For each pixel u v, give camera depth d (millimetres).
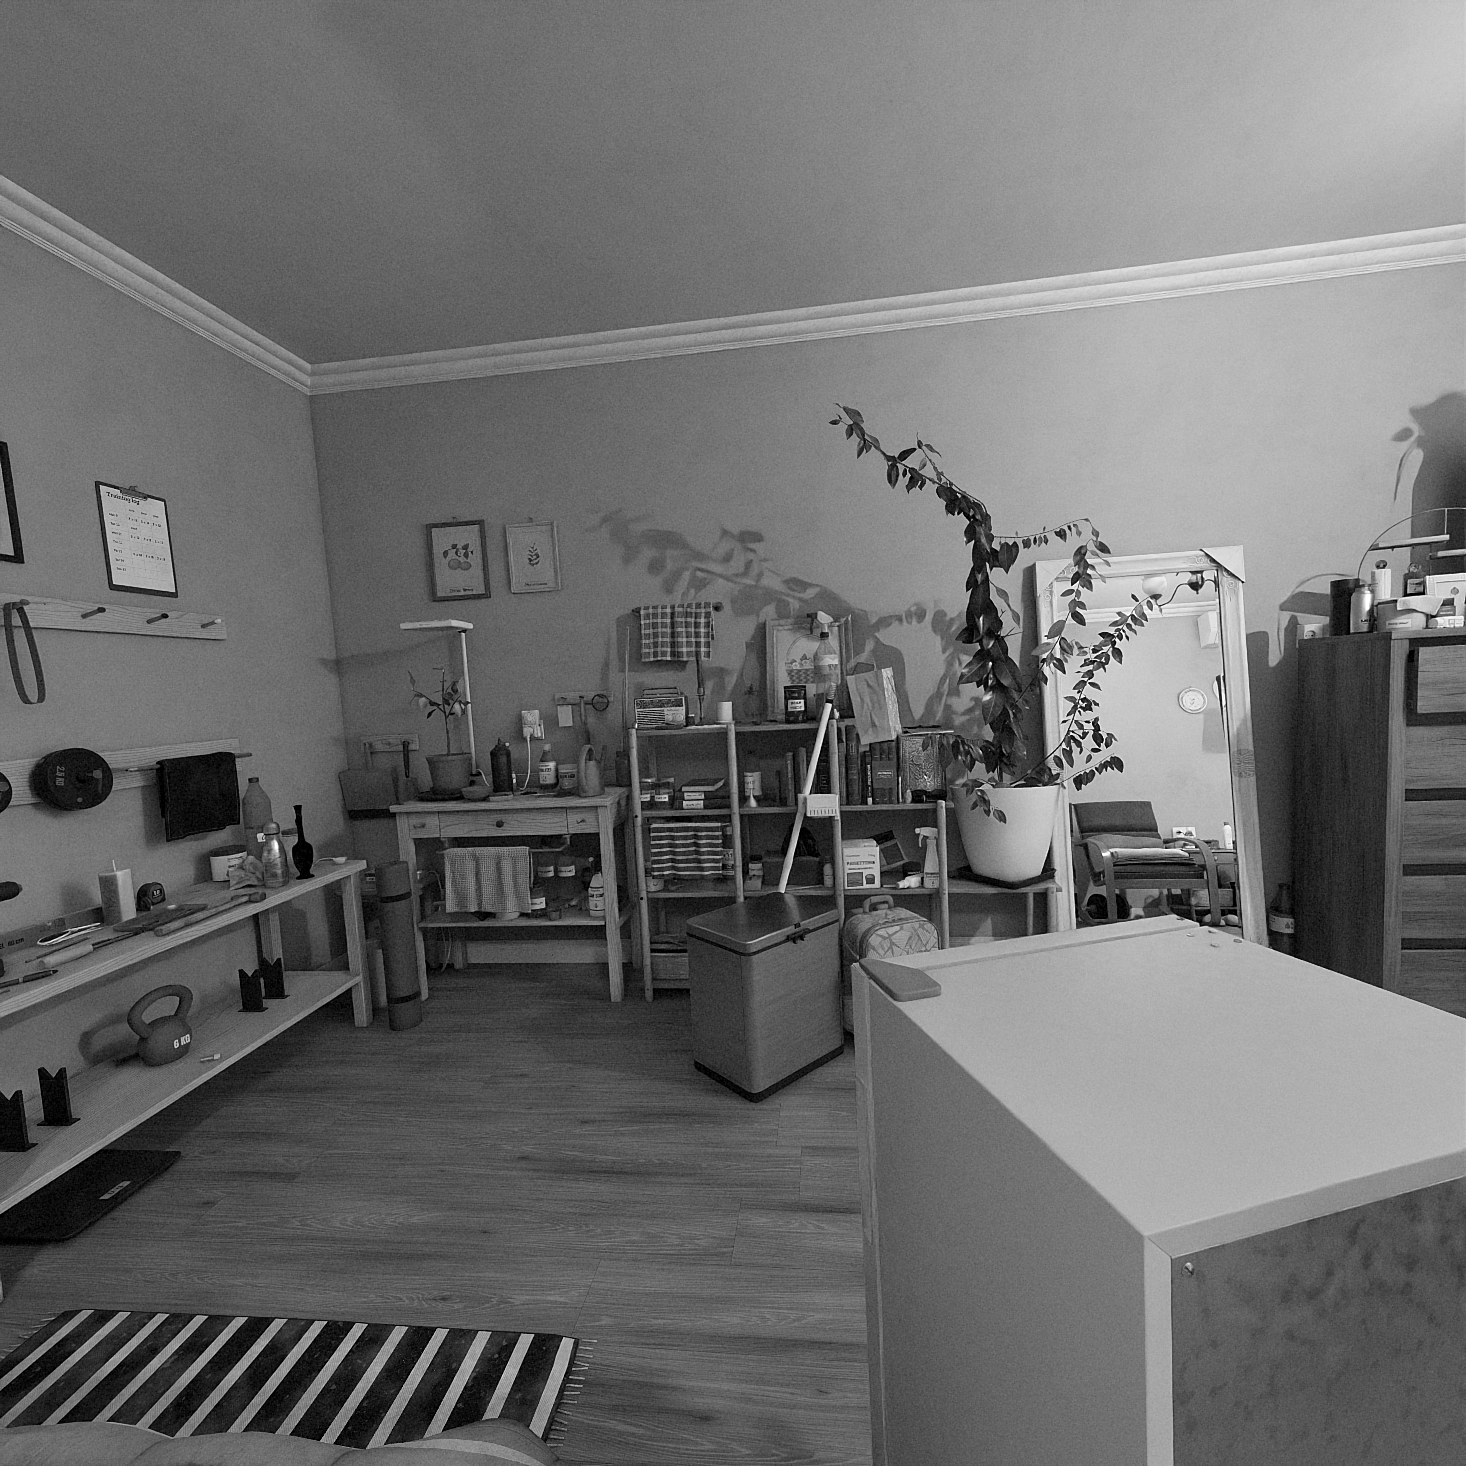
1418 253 2532
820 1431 1157
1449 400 2596
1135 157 2045
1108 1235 469
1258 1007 714
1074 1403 517
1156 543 2756
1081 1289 500
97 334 2218
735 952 2040
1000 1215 592
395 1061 2405
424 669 3166
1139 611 2371
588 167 1964
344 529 3151
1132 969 817
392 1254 1571
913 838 2973
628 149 1906
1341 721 2391
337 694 3209
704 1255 1519
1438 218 2431
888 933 2297
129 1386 1300
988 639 2555
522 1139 1946
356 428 3102
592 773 2741
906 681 2918
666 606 2936
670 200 2111
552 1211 1671
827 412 2858
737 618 2978
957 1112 648
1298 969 796
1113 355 2714
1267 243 2509
